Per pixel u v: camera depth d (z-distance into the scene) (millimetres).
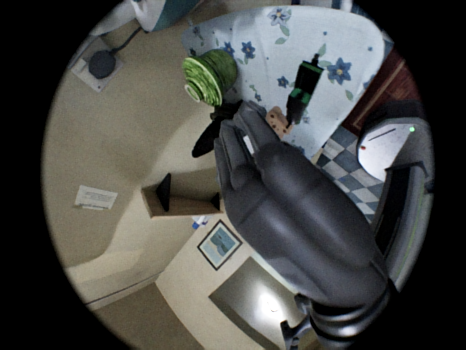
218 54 115
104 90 140
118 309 450
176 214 431
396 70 200
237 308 1441
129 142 256
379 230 327
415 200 205
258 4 226
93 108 138
